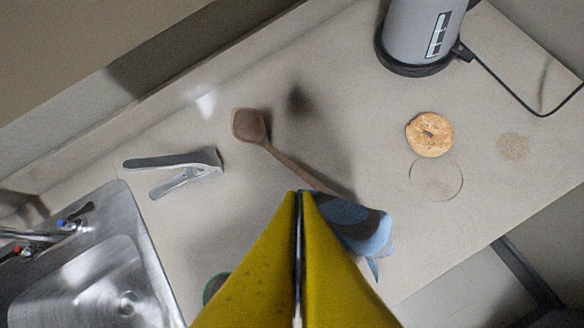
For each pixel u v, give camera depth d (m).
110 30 0.196
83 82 0.573
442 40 0.598
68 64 0.200
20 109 0.208
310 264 0.096
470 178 0.600
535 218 1.011
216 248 0.633
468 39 0.693
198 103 0.749
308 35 0.762
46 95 0.209
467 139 0.625
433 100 0.661
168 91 0.681
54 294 0.740
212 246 0.636
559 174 0.579
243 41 0.678
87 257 0.693
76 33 0.187
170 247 0.648
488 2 0.715
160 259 0.644
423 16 0.551
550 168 0.584
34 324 0.692
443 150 0.604
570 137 0.596
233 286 0.086
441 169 0.614
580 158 0.582
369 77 0.701
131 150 0.737
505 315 1.278
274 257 0.097
